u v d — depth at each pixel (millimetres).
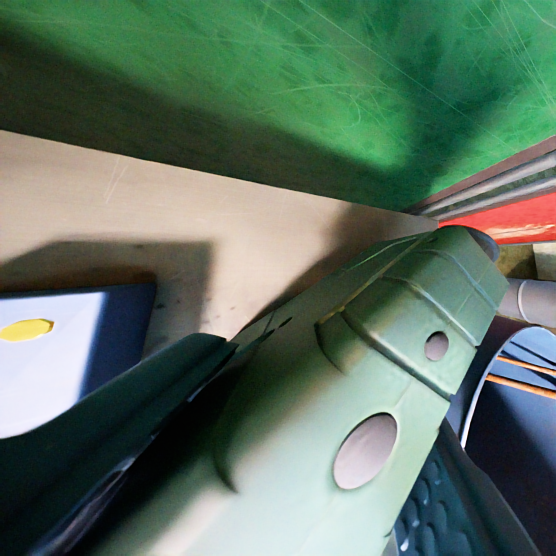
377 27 116
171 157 274
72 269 55
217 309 70
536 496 331
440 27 115
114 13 113
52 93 170
